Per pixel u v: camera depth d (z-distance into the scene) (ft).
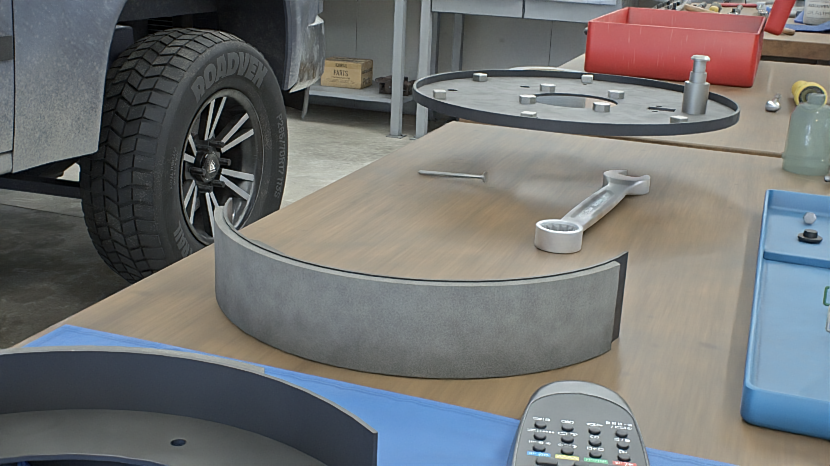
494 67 18.923
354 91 18.242
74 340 1.872
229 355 1.846
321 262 2.378
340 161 15.612
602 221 2.834
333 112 19.674
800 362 1.911
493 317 1.763
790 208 2.992
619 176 3.169
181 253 8.785
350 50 19.867
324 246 2.497
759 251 2.390
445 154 3.588
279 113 10.171
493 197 3.036
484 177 3.185
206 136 9.389
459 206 2.919
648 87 3.683
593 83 3.719
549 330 1.814
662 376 1.844
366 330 1.774
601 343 1.912
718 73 5.633
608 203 2.878
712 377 1.850
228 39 9.125
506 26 18.632
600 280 1.856
